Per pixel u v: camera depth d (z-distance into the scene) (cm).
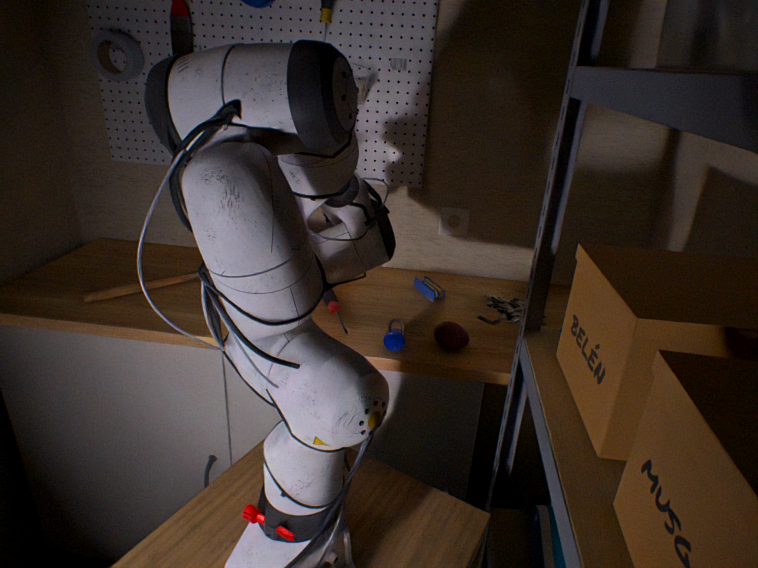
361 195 81.8
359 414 55.3
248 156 45.9
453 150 135.4
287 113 46.8
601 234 139.4
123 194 152.5
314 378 56.6
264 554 67.4
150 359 115.4
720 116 32.7
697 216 113.2
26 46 131.4
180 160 46.8
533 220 140.2
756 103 29.1
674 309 57.8
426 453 116.3
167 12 128.8
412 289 137.0
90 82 140.4
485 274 148.2
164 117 49.3
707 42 117.3
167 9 128.5
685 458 42.3
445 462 116.6
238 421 119.5
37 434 129.3
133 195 152.2
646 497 48.6
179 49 129.3
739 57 103.5
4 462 138.4
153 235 156.7
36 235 140.9
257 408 117.2
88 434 127.2
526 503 162.5
